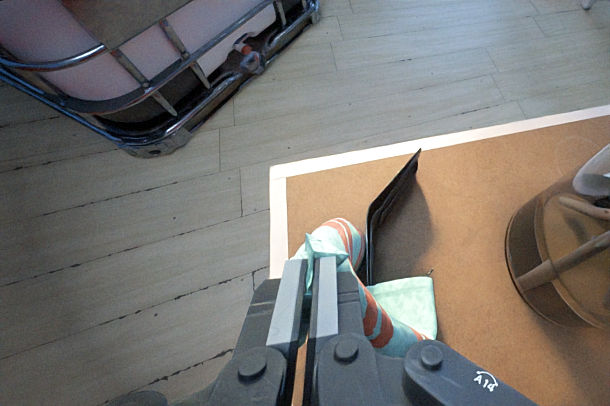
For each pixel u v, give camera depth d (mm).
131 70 940
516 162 481
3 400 822
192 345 945
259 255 1100
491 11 2079
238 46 1354
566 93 1803
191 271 1040
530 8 2178
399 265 375
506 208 439
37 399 833
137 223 1084
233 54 1412
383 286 294
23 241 1001
